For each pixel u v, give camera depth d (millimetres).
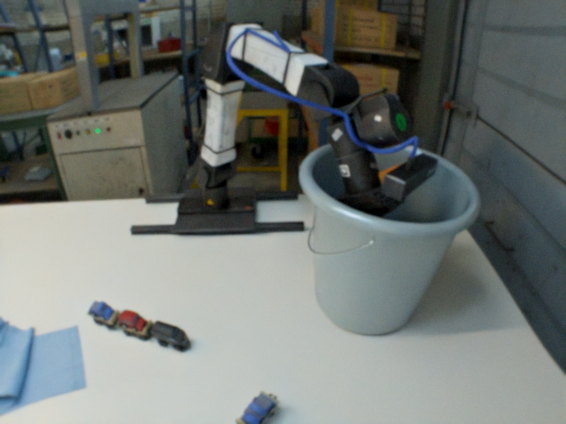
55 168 1792
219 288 670
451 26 1053
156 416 434
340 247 478
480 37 937
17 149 2610
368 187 475
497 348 526
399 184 391
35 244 754
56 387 444
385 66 1544
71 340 528
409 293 496
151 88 1823
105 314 548
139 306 619
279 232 826
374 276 472
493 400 440
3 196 2455
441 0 1051
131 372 495
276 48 486
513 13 767
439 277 696
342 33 1381
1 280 635
